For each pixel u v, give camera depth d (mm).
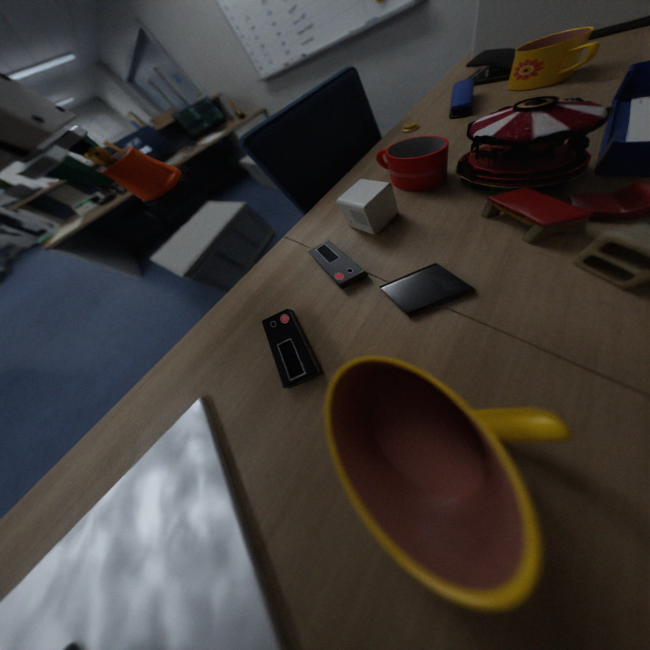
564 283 189
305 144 471
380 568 127
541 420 103
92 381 1117
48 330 1722
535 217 206
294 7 1108
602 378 144
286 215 1535
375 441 158
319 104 460
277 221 1525
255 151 409
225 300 344
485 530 99
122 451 237
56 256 3438
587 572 105
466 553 91
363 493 107
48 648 151
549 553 112
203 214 1326
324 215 402
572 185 251
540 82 411
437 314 211
